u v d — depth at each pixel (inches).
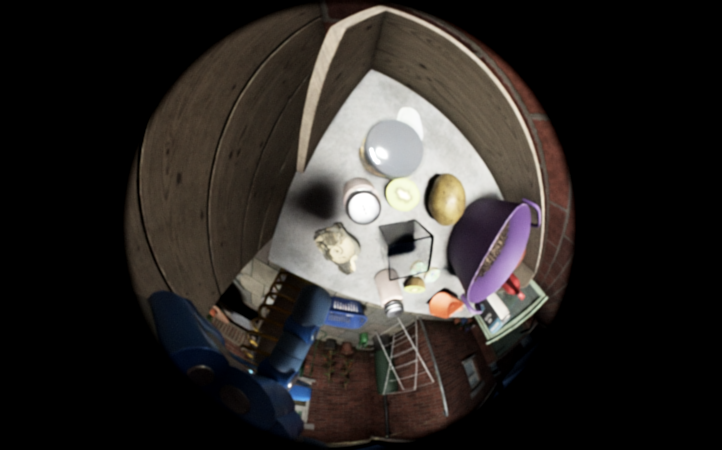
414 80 4.93
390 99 6.74
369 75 5.88
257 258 54.90
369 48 2.84
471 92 2.83
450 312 14.09
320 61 2.43
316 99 4.10
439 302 14.61
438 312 13.94
